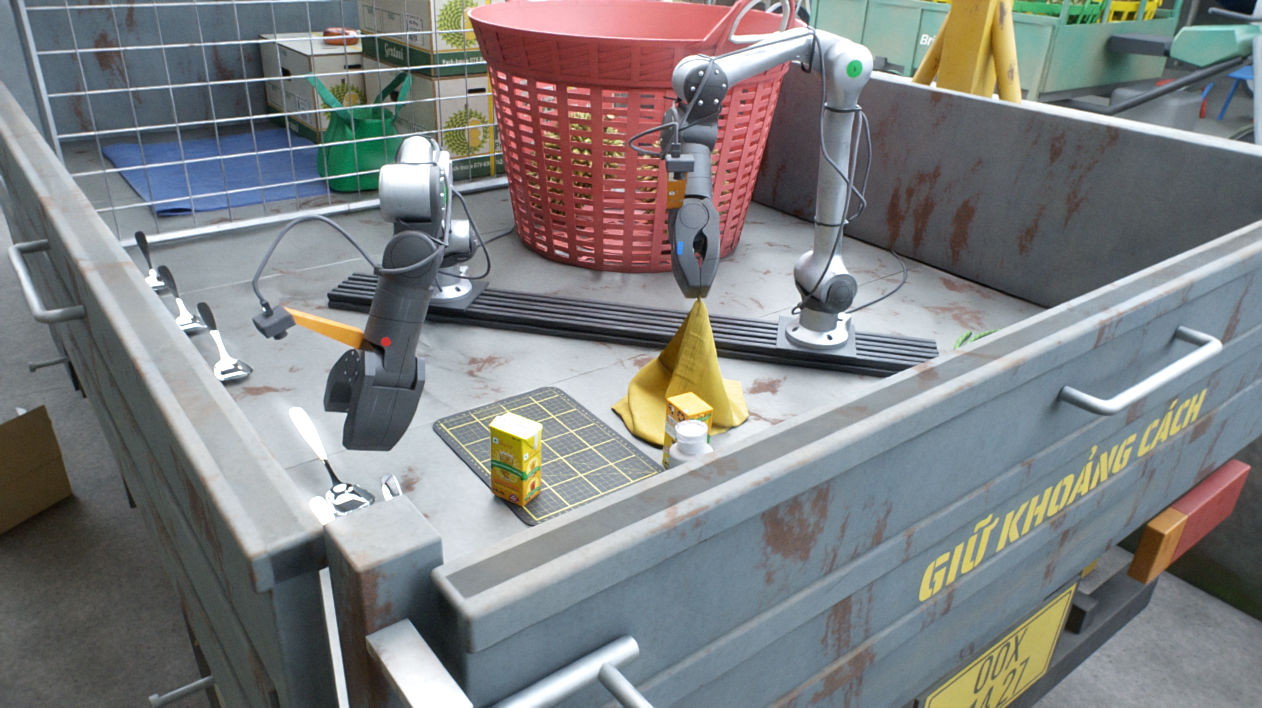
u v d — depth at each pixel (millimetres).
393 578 475
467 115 2236
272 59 2768
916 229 1963
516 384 1419
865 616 751
